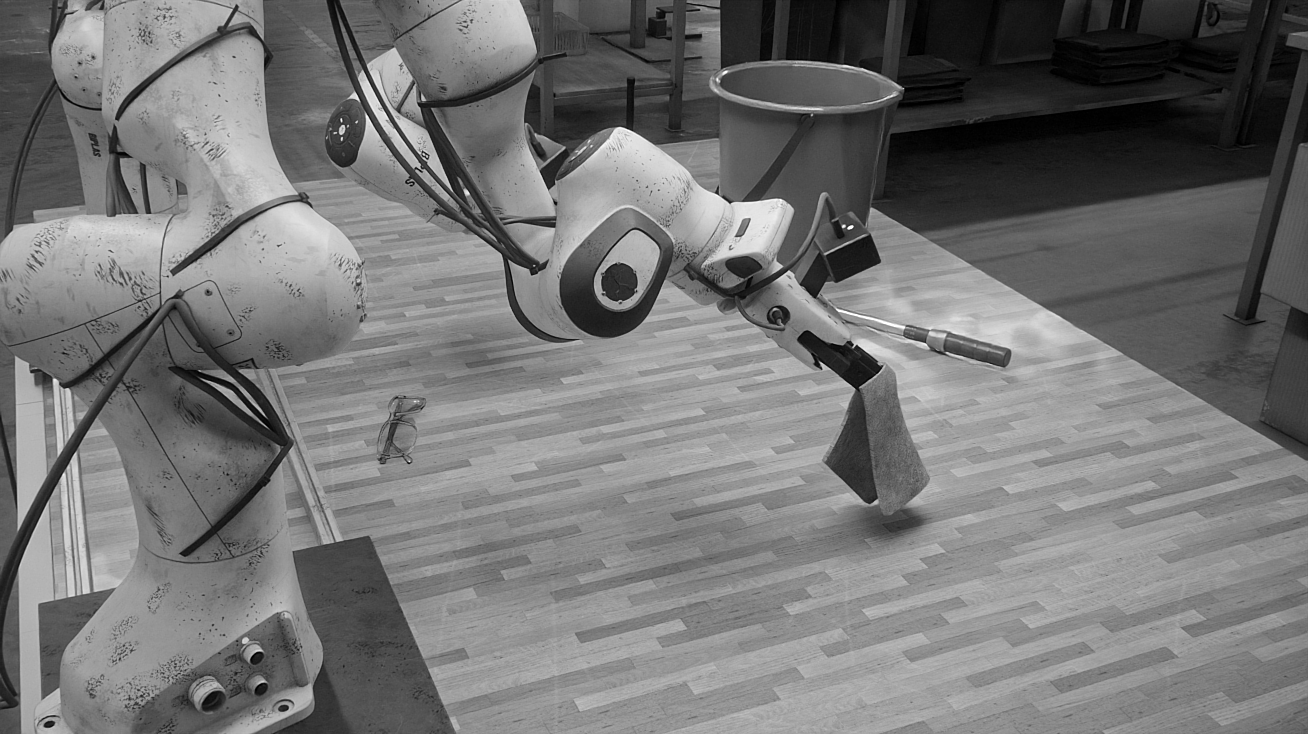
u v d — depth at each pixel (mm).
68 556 1205
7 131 5045
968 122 4707
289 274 872
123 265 860
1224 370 3398
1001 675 1115
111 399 888
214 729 984
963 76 4841
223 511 940
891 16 4259
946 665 1125
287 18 6990
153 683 941
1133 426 1517
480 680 1094
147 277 860
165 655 948
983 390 1591
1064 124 5465
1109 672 1121
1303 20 6791
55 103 5412
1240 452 1468
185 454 915
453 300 1799
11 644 2304
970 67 5396
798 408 1539
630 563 1250
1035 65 5454
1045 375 1632
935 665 1125
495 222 1097
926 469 1420
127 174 1565
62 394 1494
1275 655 1147
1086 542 1299
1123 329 3615
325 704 1025
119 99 884
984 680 1108
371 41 6550
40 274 857
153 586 969
